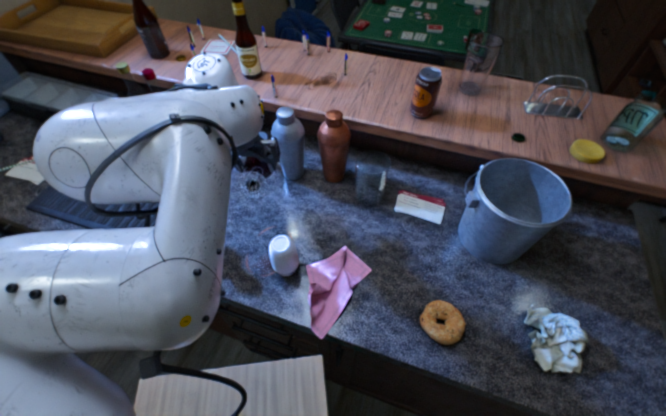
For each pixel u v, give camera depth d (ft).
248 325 3.570
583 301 2.480
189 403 2.067
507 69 9.953
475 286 2.556
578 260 2.688
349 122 3.030
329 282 2.501
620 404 2.075
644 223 6.539
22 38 3.768
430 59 5.560
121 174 0.803
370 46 5.734
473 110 3.060
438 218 2.930
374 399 4.720
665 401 2.084
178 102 0.835
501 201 2.851
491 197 2.842
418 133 2.880
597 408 2.063
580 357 2.234
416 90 2.805
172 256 0.664
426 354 2.259
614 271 2.628
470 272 2.628
